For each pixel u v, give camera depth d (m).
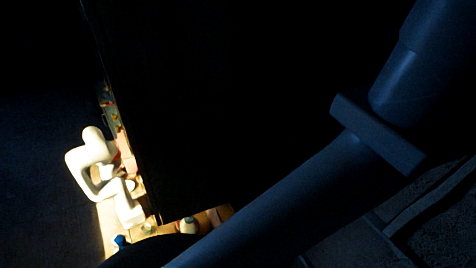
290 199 0.193
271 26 0.372
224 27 0.420
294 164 0.437
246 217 0.211
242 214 0.218
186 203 0.782
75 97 3.613
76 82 3.872
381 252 0.318
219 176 0.742
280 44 0.366
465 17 0.107
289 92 0.382
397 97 0.143
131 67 0.411
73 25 3.209
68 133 3.113
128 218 1.190
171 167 0.632
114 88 0.427
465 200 0.216
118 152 1.113
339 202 0.181
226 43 0.442
